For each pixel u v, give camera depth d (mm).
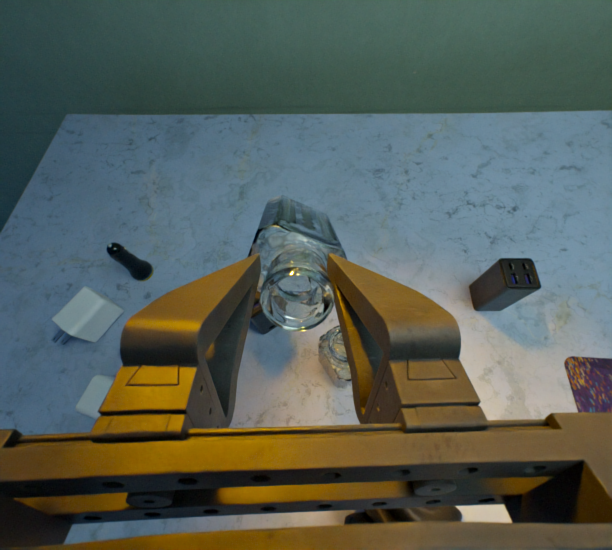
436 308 82
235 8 503
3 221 1122
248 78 606
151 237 460
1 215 1086
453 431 66
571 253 415
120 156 535
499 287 331
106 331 402
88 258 451
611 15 495
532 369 357
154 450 59
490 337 375
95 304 367
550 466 62
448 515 274
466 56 559
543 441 62
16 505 62
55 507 71
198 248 448
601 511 57
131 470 56
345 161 503
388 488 76
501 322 381
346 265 123
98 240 463
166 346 71
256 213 469
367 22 515
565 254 415
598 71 579
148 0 498
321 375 366
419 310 81
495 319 383
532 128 513
